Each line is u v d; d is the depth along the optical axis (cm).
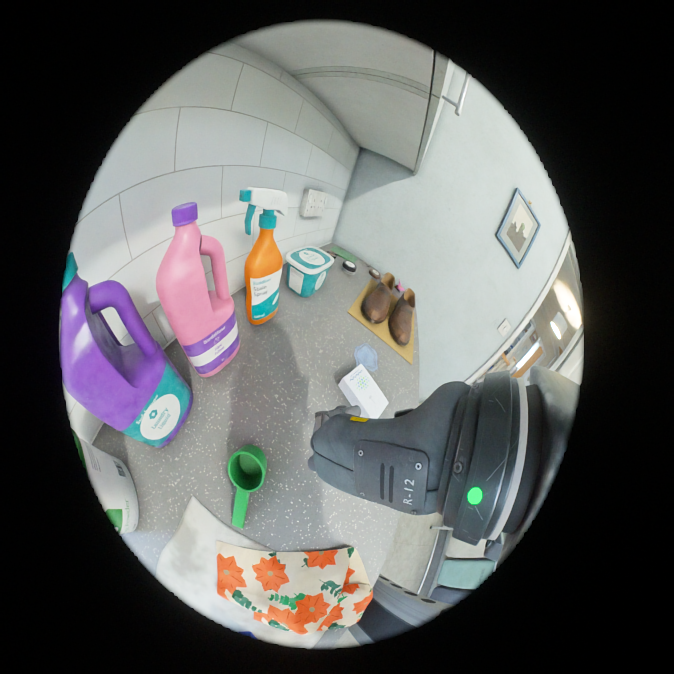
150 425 9.9
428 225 55.6
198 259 13.0
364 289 61.3
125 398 6.1
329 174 46.3
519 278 32.2
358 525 16.1
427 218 54.1
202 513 10.6
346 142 40.0
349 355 38.2
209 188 17.3
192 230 11.2
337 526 15.7
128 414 6.4
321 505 17.6
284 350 33.4
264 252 25.0
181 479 12.1
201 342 18.4
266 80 7.9
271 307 34.8
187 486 12.0
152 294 16.2
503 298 43.9
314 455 9.5
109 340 5.3
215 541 8.6
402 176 49.5
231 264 33.1
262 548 10.7
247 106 10.7
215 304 19.5
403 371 40.8
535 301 26.6
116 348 6.6
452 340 75.1
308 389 29.8
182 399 16.5
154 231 11.9
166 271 10.4
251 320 33.4
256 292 28.7
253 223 32.5
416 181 47.4
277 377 29.2
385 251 74.7
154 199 9.2
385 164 50.0
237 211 26.2
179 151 8.1
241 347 30.2
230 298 22.8
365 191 62.7
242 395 24.7
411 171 45.8
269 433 22.6
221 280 19.2
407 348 47.4
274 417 24.5
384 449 5.8
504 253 34.7
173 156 7.8
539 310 94.7
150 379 10.0
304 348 35.4
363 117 22.3
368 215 69.1
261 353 31.1
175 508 8.6
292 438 23.3
